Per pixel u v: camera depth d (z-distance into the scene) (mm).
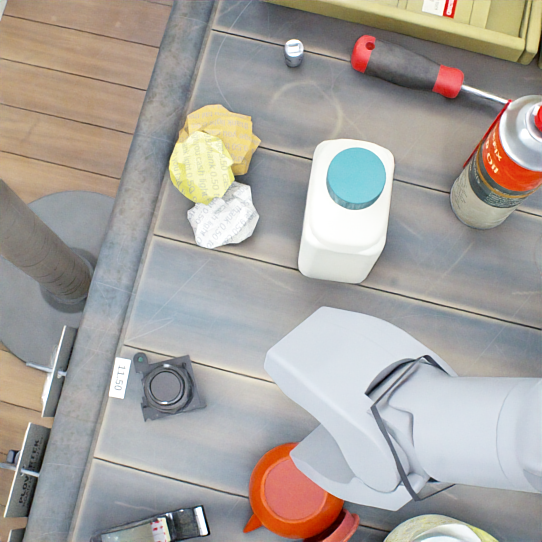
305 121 899
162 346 860
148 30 1850
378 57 878
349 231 712
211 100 902
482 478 548
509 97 906
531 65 912
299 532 792
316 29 916
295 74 907
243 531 828
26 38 1846
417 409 581
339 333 643
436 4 890
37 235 1317
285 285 871
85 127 1813
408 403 588
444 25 877
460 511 835
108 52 1842
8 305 1734
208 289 869
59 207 1769
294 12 919
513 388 539
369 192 678
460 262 876
